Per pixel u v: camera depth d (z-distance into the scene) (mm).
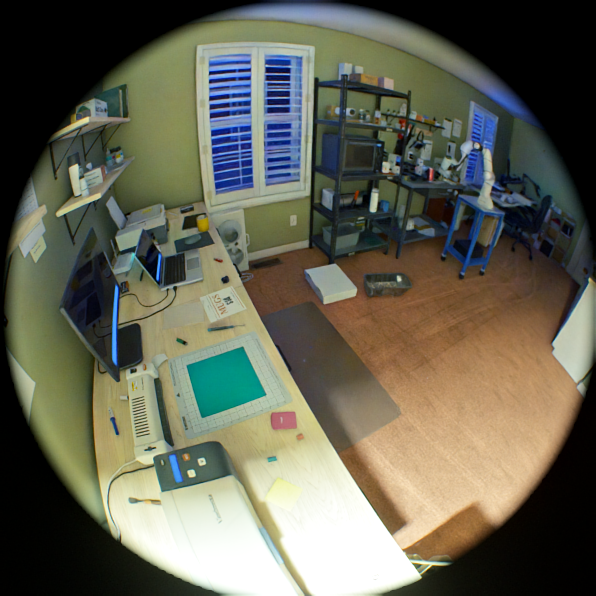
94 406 692
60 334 632
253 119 1822
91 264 719
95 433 616
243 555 337
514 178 3485
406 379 1697
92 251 753
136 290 1187
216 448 541
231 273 1294
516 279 2711
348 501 554
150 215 1513
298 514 528
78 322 518
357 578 368
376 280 2449
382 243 2806
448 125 2661
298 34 1414
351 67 1637
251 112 1779
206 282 1238
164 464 478
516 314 2195
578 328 1409
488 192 2103
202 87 1454
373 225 3044
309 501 557
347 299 2313
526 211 2845
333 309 2215
